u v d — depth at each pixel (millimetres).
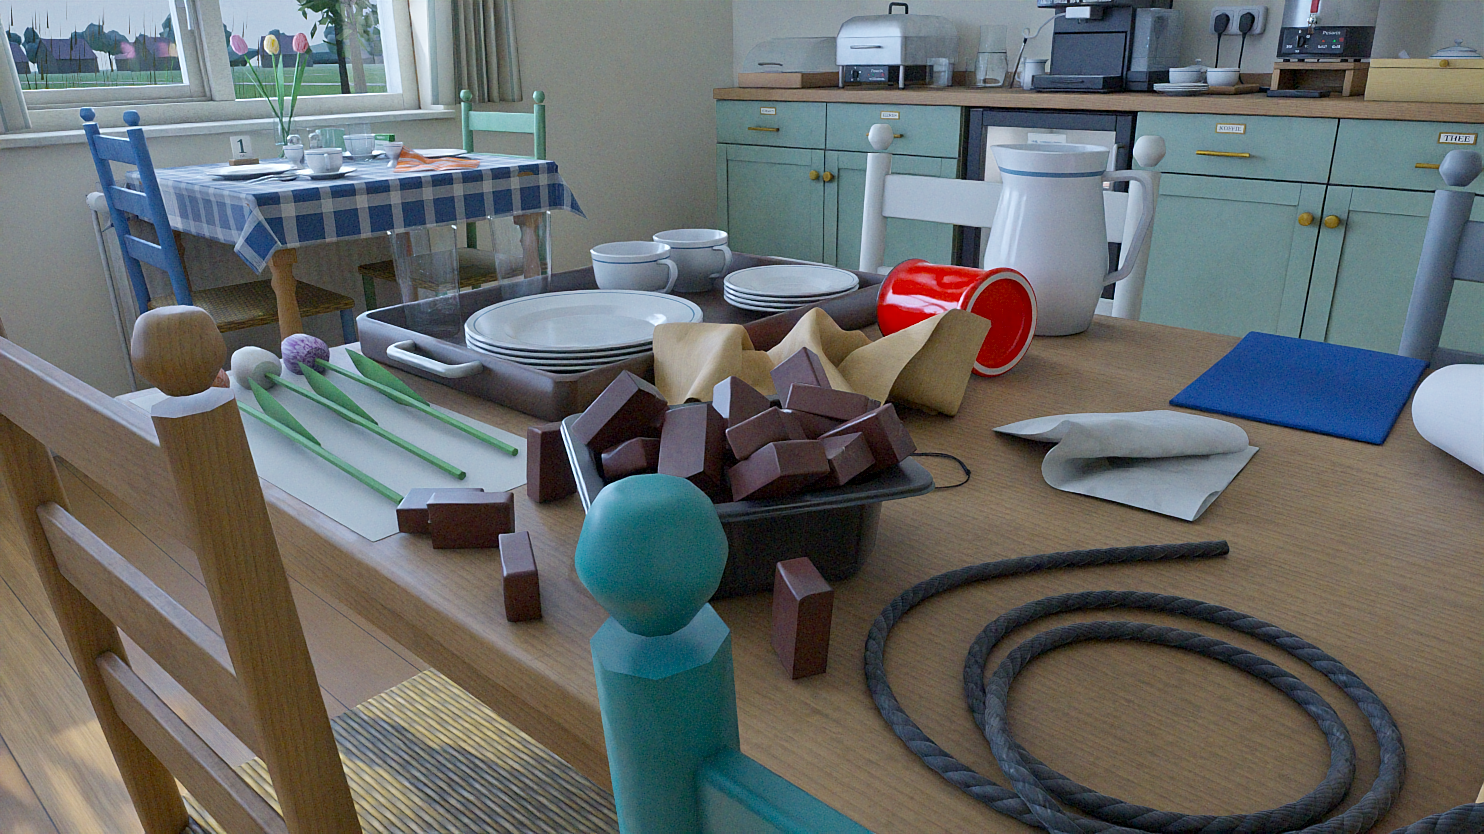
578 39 3718
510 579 485
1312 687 436
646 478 218
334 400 790
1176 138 2631
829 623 441
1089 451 630
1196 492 610
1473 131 2196
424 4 3294
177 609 521
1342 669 433
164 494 436
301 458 703
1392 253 2365
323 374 891
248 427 764
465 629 499
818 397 555
